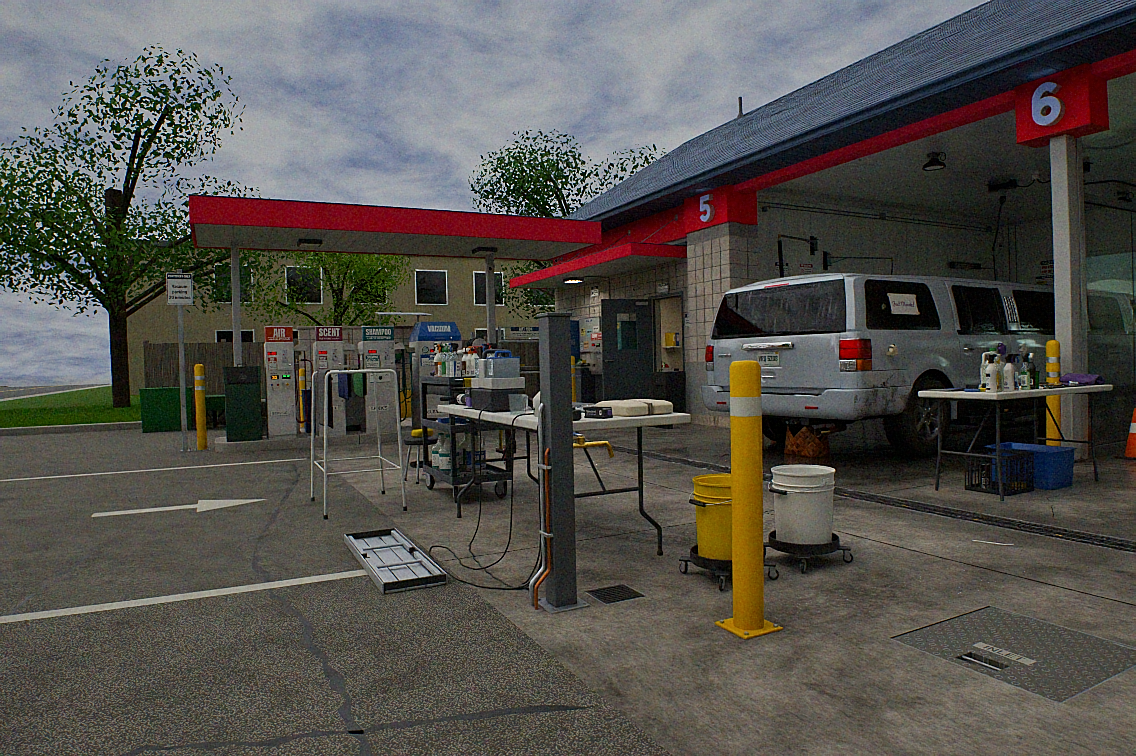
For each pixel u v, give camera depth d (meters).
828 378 6.370
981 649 2.339
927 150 8.850
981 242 13.939
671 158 15.188
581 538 4.049
